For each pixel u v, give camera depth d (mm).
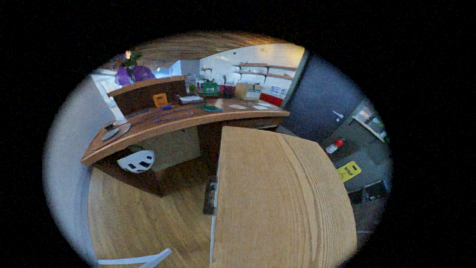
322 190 254
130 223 725
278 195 246
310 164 327
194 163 1238
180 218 835
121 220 722
